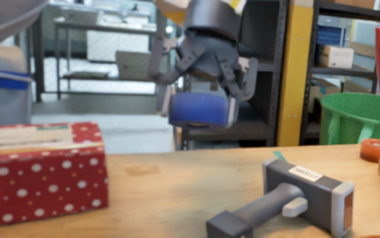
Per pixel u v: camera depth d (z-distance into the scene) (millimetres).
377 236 451
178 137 1886
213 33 489
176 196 577
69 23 3610
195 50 475
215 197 592
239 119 2251
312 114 2561
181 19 536
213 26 479
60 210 479
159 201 555
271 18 2190
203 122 444
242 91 509
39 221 464
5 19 658
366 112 2148
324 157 836
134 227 483
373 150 839
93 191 499
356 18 2582
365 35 4730
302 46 1973
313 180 534
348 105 2092
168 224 501
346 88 5115
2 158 431
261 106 2357
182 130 1847
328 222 530
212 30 482
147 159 693
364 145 852
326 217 530
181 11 516
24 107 803
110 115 3478
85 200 495
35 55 3475
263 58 2212
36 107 3395
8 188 436
